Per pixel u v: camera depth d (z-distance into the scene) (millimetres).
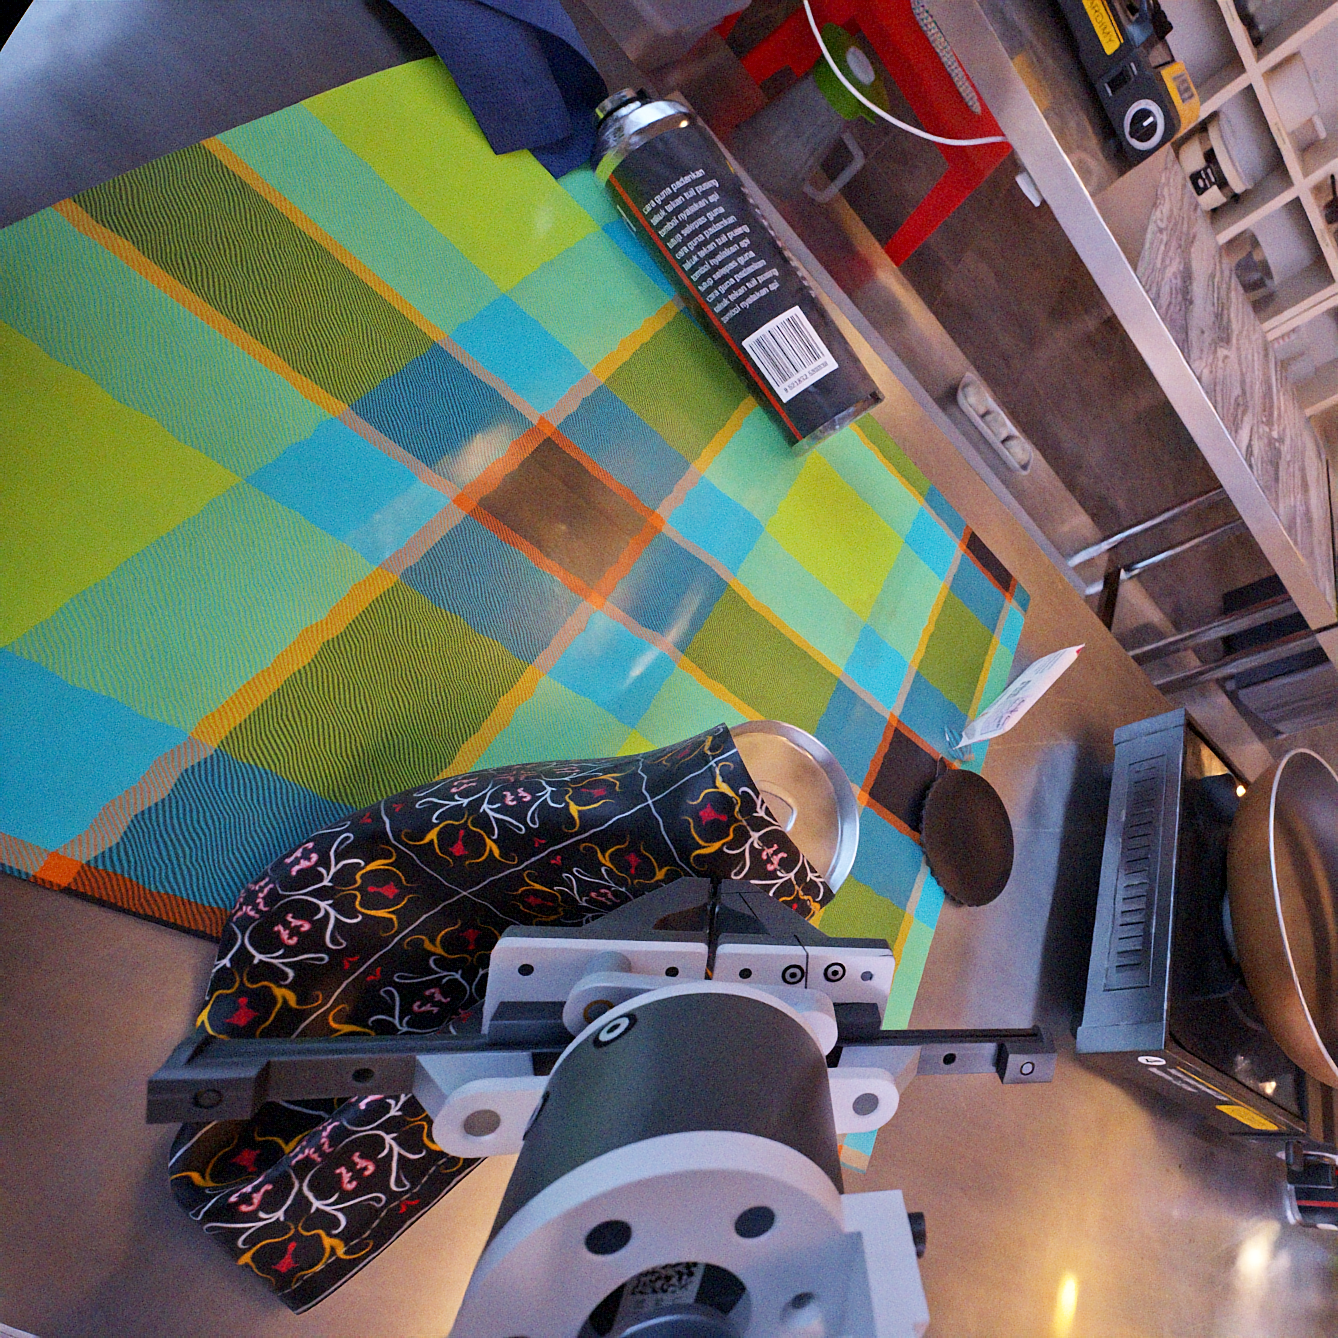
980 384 1827
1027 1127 507
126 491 259
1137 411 3208
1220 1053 562
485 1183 284
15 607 235
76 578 246
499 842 265
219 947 244
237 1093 149
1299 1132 629
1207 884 611
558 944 178
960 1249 440
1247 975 543
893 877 472
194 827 250
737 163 1411
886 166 2189
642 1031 151
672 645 394
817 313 452
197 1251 230
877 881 462
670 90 1334
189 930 244
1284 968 510
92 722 240
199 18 312
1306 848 719
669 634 394
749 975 194
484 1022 175
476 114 384
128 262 275
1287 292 3391
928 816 493
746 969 193
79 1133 219
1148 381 3407
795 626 464
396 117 360
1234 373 1428
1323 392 3598
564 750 341
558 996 179
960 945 503
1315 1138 636
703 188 413
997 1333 445
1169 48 1315
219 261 295
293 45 336
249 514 281
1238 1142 714
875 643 513
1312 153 3052
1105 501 2737
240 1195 224
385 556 309
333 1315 247
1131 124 1169
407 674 305
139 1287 220
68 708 237
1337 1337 766
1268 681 3052
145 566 258
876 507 549
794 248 1473
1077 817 647
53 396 252
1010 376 2434
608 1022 158
